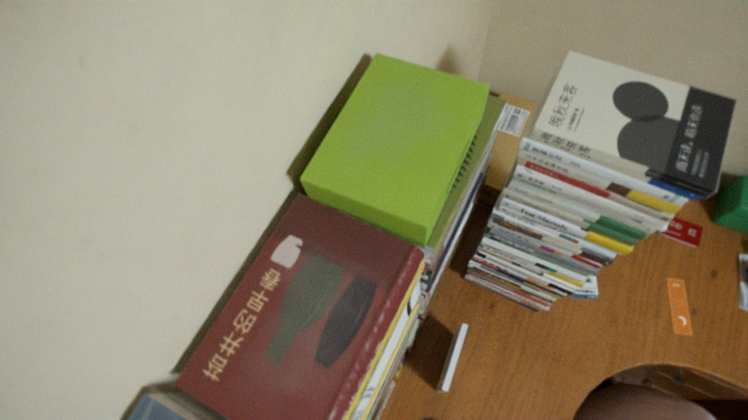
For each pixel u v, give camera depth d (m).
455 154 0.378
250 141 0.329
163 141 0.248
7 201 0.182
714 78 0.940
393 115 0.401
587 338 1.031
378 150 0.385
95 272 0.241
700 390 1.288
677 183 0.465
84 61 0.188
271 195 0.394
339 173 0.377
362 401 0.452
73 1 0.174
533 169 0.575
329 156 0.385
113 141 0.218
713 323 1.029
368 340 0.349
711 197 1.173
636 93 0.510
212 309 0.378
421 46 0.633
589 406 1.074
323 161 0.383
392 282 0.370
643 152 0.474
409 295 0.426
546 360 1.015
